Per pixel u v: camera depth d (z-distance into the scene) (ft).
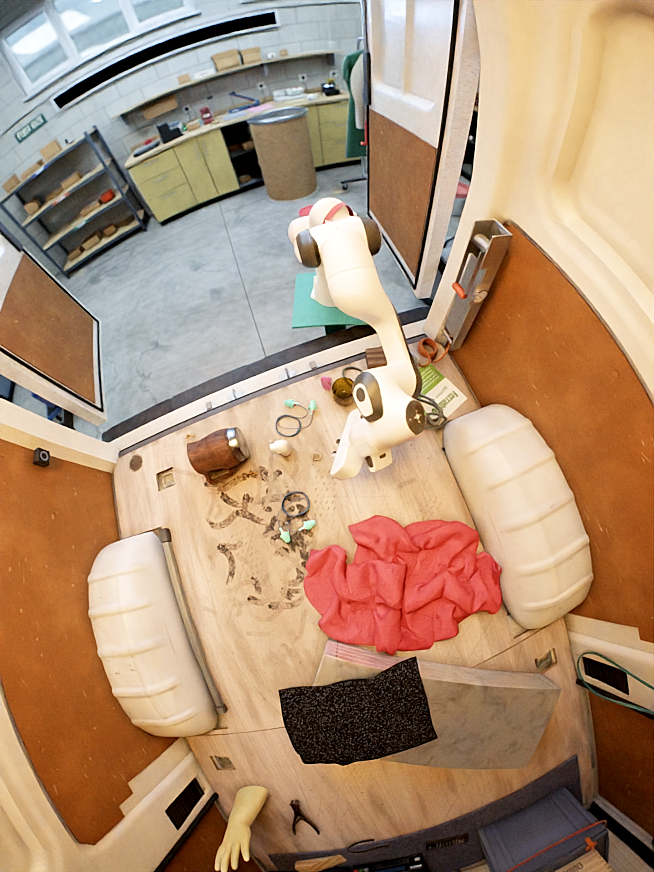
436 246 2.872
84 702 1.571
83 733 1.355
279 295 6.482
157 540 3.026
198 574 2.883
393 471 2.997
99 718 1.600
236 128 6.995
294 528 2.935
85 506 2.722
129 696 1.902
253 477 3.131
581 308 1.412
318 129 6.731
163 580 2.729
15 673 1.141
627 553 1.501
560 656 2.184
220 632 2.683
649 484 1.251
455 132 1.532
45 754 0.928
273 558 2.867
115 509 3.220
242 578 2.834
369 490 2.968
